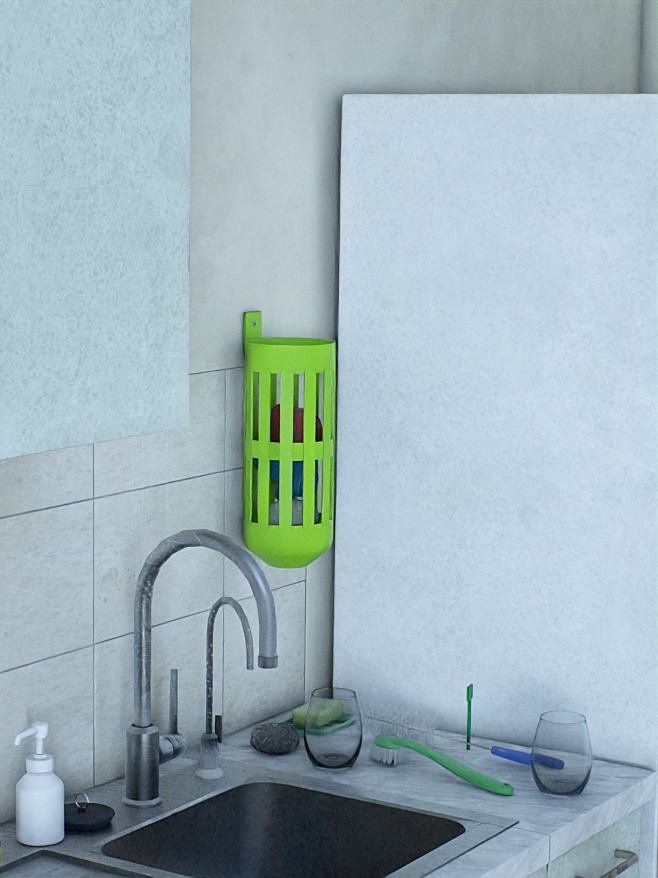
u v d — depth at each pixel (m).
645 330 2.895
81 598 2.756
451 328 3.065
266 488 2.965
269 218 3.048
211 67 2.895
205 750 2.854
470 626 3.103
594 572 2.980
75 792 2.782
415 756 2.980
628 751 2.982
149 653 2.711
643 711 2.962
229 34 2.924
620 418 2.931
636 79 4.078
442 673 3.139
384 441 3.150
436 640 3.139
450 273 3.055
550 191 2.952
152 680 2.906
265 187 3.032
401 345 3.115
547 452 3.000
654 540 2.923
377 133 3.097
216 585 3.017
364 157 3.114
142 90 2.242
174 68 2.287
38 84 2.099
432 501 3.115
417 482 3.126
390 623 3.180
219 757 2.962
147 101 2.251
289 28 3.048
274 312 3.081
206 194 2.912
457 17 3.462
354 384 3.168
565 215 2.943
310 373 2.942
